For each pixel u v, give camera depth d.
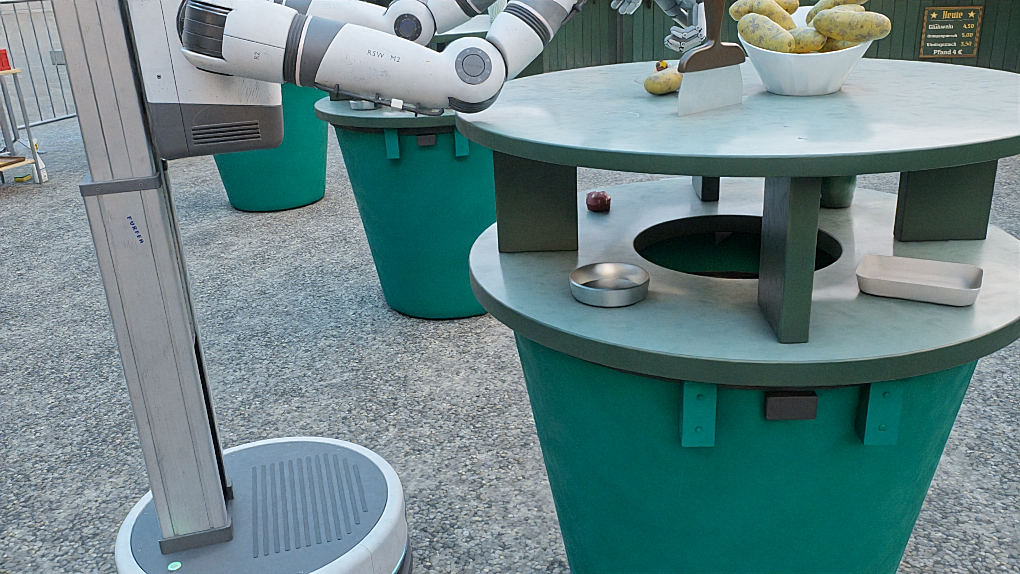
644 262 1.312
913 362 0.990
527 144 1.035
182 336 1.389
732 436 1.100
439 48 3.221
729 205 1.575
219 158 4.485
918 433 1.147
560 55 9.229
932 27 7.086
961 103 1.110
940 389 1.123
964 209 1.315
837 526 1.181
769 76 1.239
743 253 1.733
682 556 1.236
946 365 1.007
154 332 1.374
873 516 1.197
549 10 1.147
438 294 3.013
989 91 1.182
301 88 4.331
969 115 1.035
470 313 3.068
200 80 1.209
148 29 1.170
